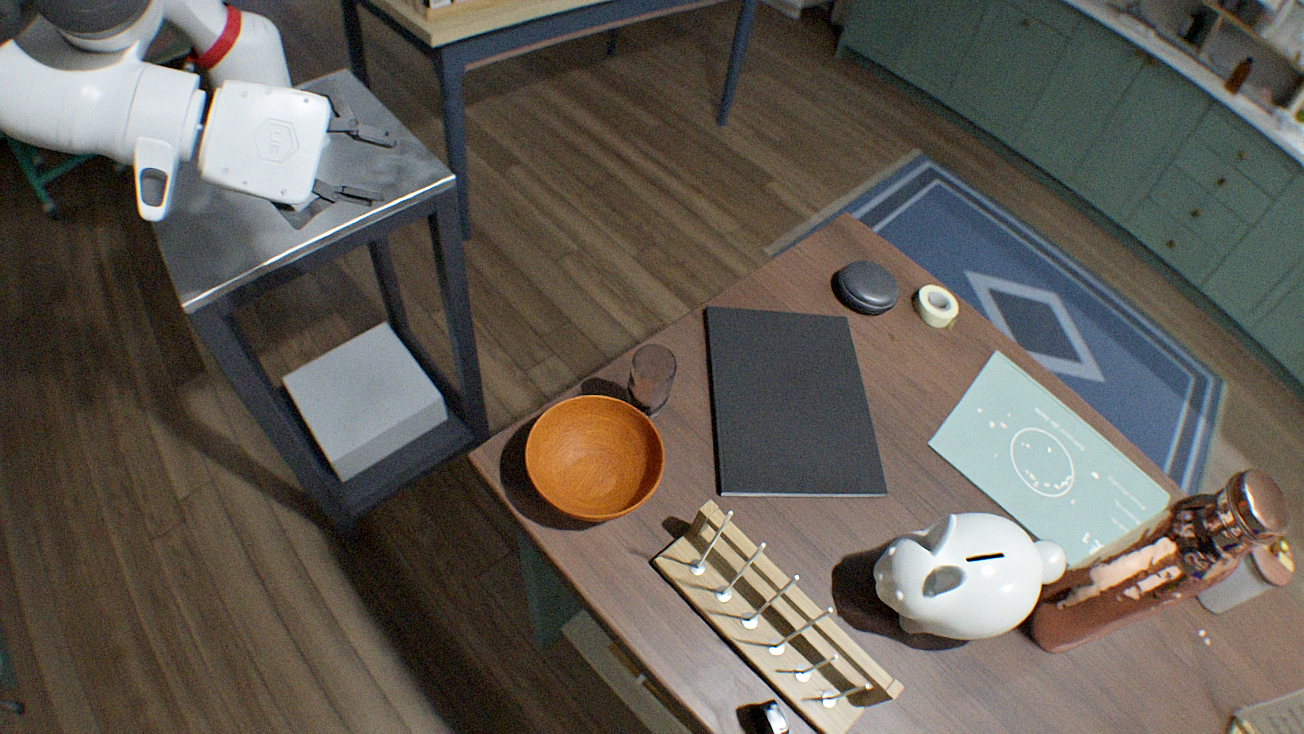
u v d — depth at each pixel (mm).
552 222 2133
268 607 1243
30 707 944
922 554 463
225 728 1056
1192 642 520
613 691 1255
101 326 1624
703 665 488
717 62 3021
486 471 574
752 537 566
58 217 1859
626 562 538
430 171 893
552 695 1233
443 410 1419
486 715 1186
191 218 782
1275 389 2136
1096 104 2341
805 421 641
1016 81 2579
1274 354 2114
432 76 2656
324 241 798
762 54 3153
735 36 2308
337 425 1294
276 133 482
